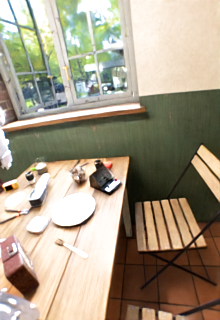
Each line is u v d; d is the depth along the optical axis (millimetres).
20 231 621
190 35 753
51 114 1343
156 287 976
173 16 727
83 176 864
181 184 1199
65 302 382
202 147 872
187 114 949
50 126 1124
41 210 724
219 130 961
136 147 1108
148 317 540
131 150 1125
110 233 563
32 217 688
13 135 1208
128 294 966
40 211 718
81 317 351
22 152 1276
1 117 665
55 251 523
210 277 971
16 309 261
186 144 1042
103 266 457
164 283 989
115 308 908
